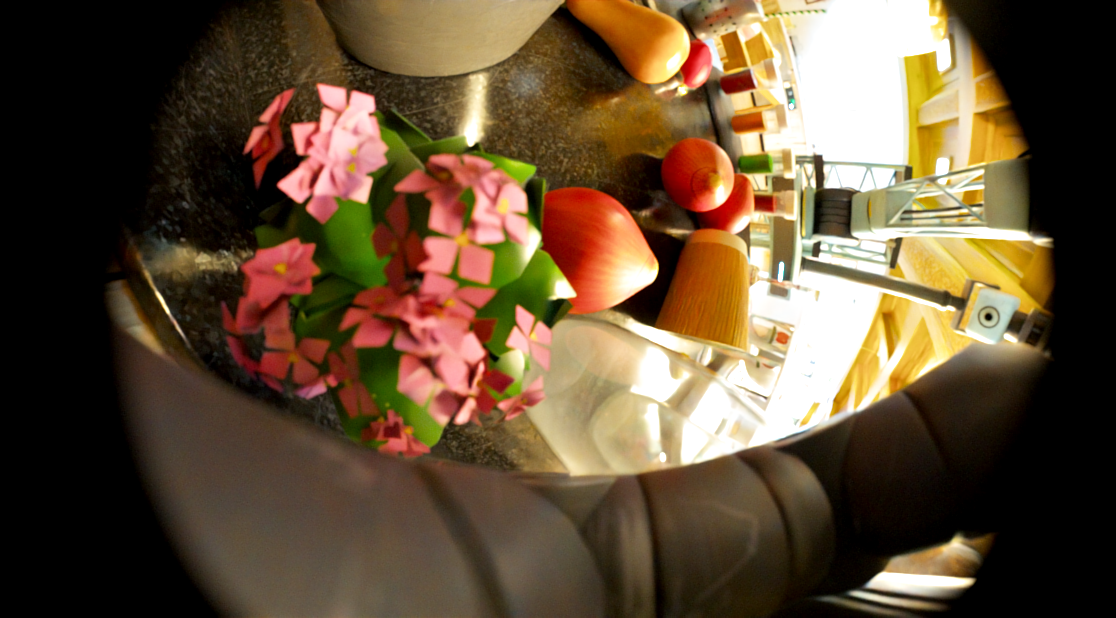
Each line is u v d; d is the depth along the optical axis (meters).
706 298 0.185
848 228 0.298
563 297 0.059
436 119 0.092
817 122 1.900
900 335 1.457
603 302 0.113
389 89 0.069
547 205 0.097
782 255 0.456
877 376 1.906
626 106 0.160
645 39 0.100
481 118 0.107
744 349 0.179
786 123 0.183
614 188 0.176
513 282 0.051
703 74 0.156
